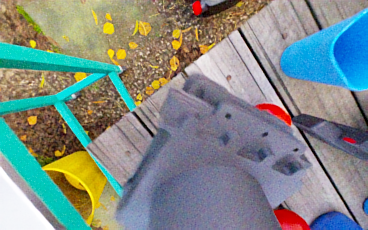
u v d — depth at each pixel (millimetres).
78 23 936
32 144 1068
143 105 251
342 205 308
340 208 309
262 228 52
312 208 306
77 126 851
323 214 310
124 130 258
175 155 65
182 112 61
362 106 270
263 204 62
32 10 912
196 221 53
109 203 1181
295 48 211
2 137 238
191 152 64
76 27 940
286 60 227
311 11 240
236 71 248
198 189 62
